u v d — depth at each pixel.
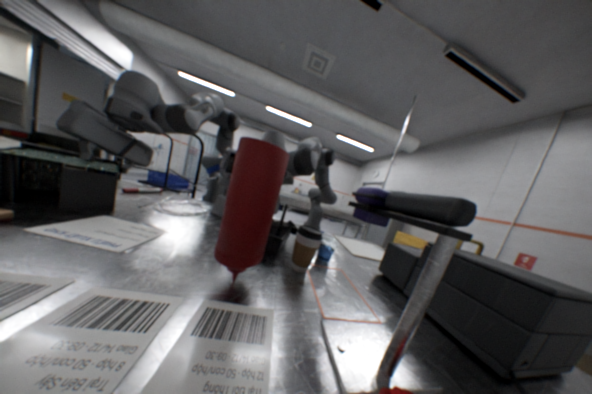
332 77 2.557
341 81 2.585
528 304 0.187
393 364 0.153
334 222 6.445
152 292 0.179
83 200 0.302
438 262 0.139
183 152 5.478
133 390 0.102
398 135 3.161
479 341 0.218
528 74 1.631
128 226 0.297
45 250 0.187
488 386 0.179
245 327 0.170
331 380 0.144
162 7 2.160
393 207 0.200
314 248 0.306
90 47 2.453
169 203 0.503
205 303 0.185
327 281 0.319
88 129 0.320
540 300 0.179
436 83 2.094
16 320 0.116
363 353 0.173
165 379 0.111
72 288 0.154
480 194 2.531
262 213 0.192
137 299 0.164
